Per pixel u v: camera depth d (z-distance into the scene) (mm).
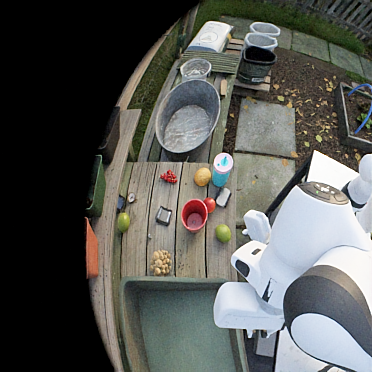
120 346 487
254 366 1383
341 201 294
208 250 813
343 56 3003
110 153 343
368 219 610
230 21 1980
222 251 846
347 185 1030
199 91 1054
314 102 2425
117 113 328
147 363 541
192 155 1022
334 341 215
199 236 802
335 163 1205
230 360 754
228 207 895
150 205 705
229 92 1335
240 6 1955
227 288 355
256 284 343
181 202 778
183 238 760
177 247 739
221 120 1273
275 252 313
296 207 285
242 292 365
